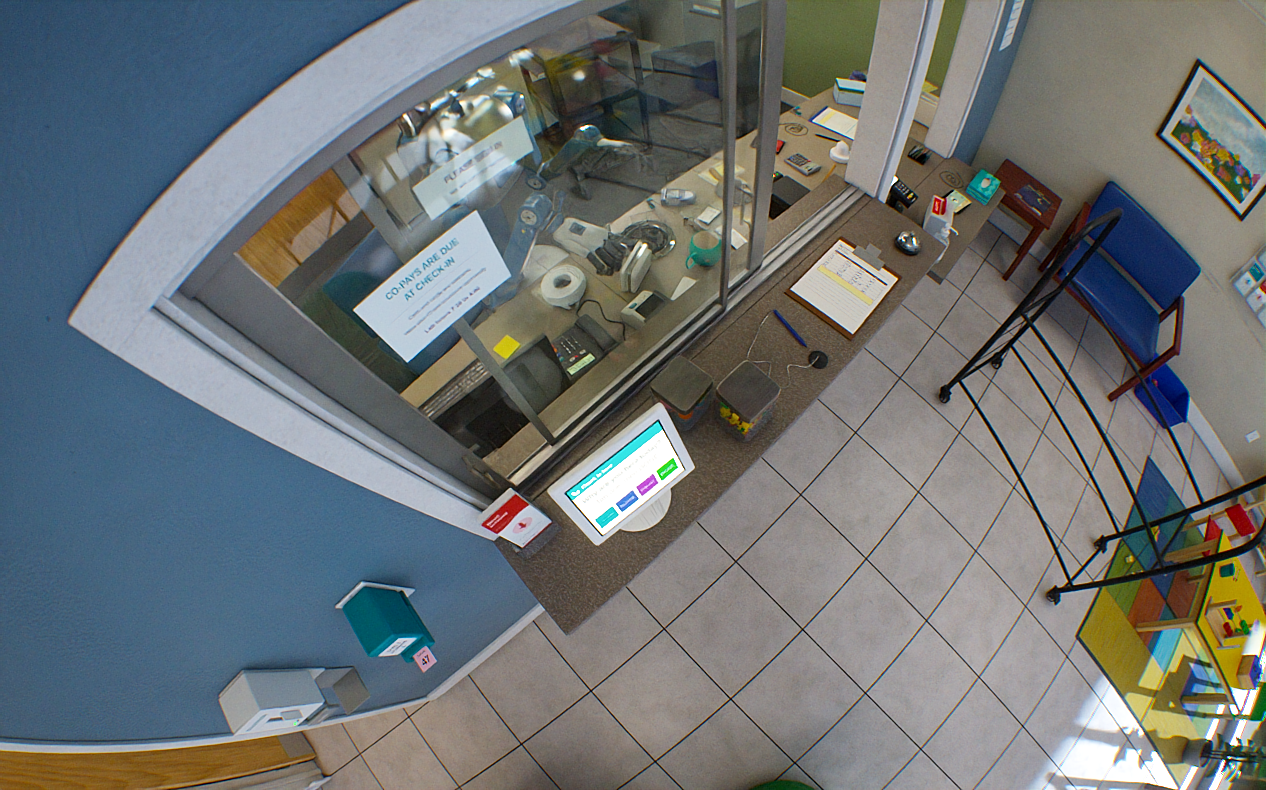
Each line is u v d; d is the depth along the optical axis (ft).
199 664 1.877
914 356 7.015
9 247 0.409
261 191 0.934
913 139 5.617
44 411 0.690
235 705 2.132
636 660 6.071
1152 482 5.030
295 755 5.569
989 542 5.650
